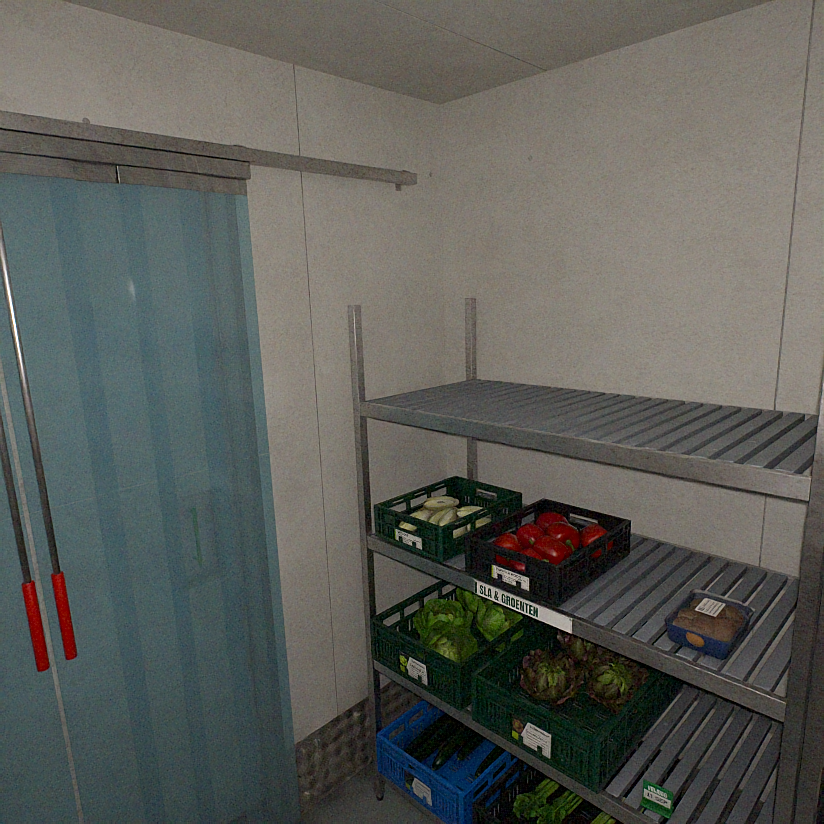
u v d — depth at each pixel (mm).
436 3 1416
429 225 2253
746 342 1631
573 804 1953
